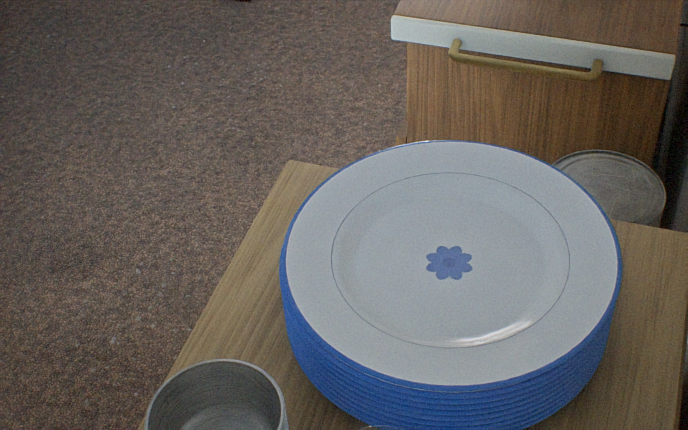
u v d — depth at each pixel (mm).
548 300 741
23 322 1965
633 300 836
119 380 1849
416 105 1495
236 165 2289
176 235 2128
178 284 2022
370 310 754
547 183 826
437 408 693
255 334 828
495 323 739
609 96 1373
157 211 2187
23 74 2602
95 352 1901
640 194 1242
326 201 825
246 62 2594
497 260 785
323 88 2494
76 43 2699
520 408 705
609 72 1347
